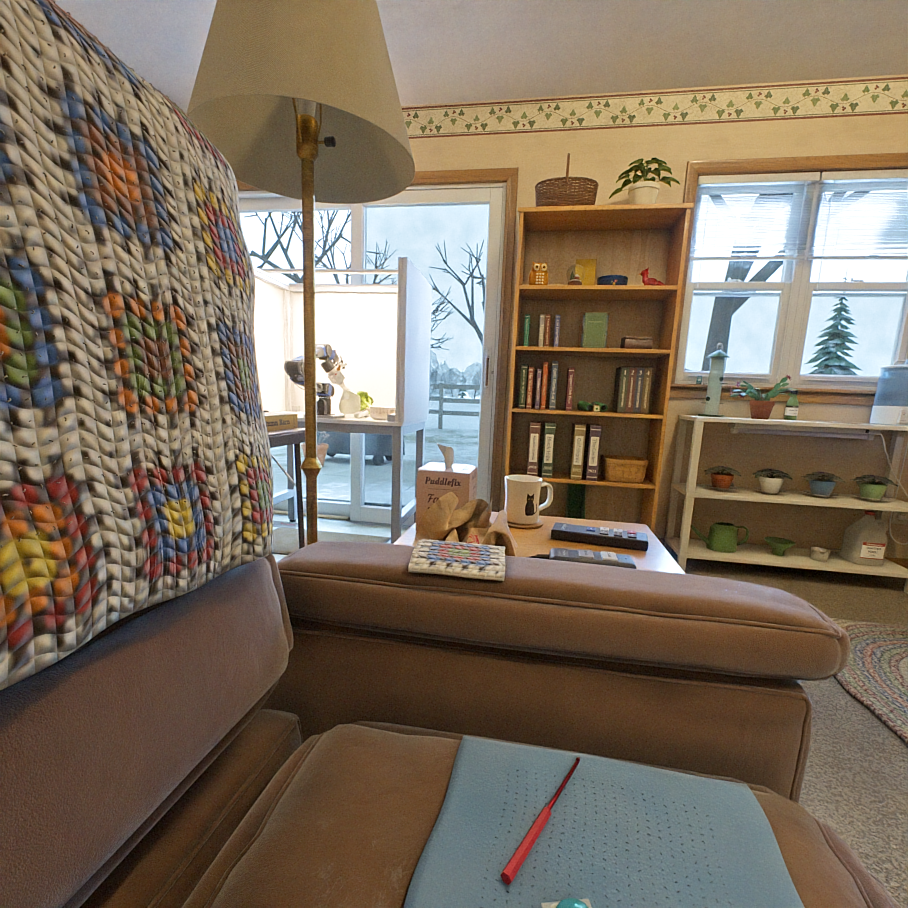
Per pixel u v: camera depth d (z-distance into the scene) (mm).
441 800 443
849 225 2429
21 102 268
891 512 2521
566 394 2583
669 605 542
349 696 623
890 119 2305
